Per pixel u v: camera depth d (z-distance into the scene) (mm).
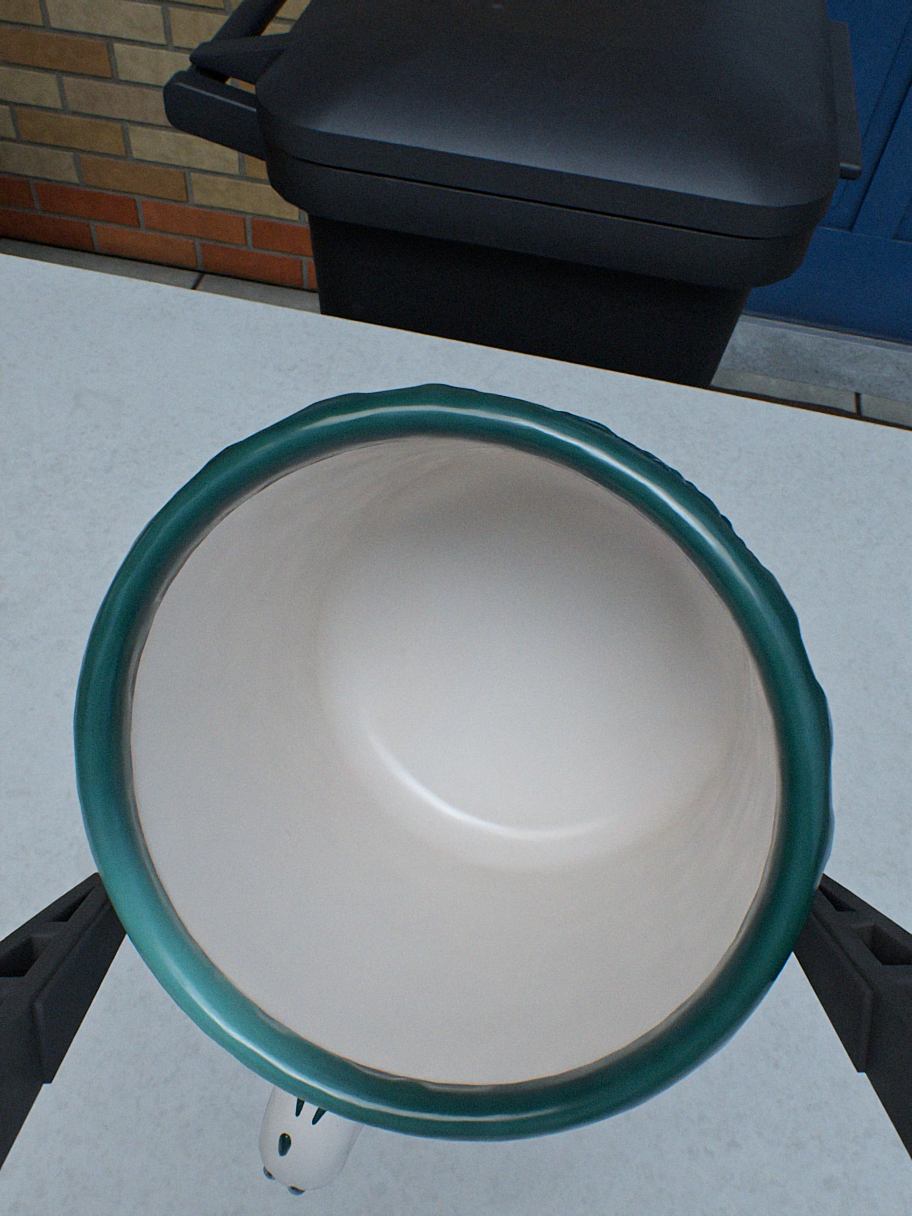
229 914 135
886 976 107
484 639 190
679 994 117
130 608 117
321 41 794
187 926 126
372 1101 118
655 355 906
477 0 828
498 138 757
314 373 756
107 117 1914
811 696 102
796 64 827
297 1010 129
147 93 1858
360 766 193
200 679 142
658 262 798
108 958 126
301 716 180
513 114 755
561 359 932
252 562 143
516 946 156
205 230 2061
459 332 930
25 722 565
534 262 854
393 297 913
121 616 117
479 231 808
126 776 123
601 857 184
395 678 194
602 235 790
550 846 190
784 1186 450
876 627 647
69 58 1834
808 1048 487
